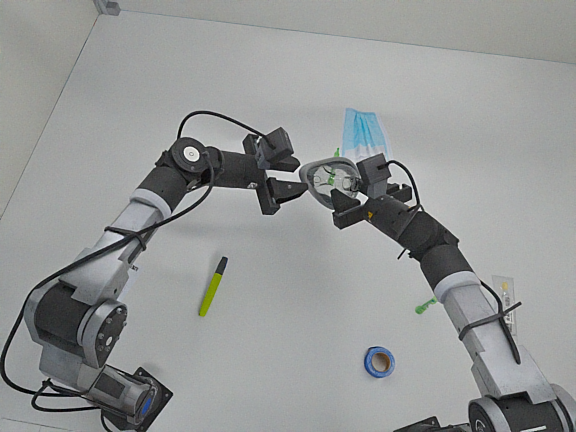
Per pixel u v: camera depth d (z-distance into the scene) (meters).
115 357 0.841
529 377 0.430
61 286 0.479
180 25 1.224
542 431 0.406
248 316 0.877
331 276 0.914
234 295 0.895
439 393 0.818
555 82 1.146
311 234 0.955
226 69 1.156
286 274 0.915
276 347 0.851
